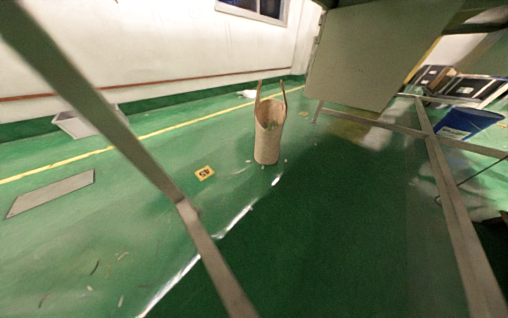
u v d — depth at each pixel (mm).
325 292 366
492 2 492
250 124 1239
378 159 832
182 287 372
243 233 485
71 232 486
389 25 450
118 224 509
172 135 1066
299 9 2495
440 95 1549
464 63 1120
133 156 262
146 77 1375
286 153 878
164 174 333
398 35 447
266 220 523
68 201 587
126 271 399
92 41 1039
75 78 170
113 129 220
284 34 2524
